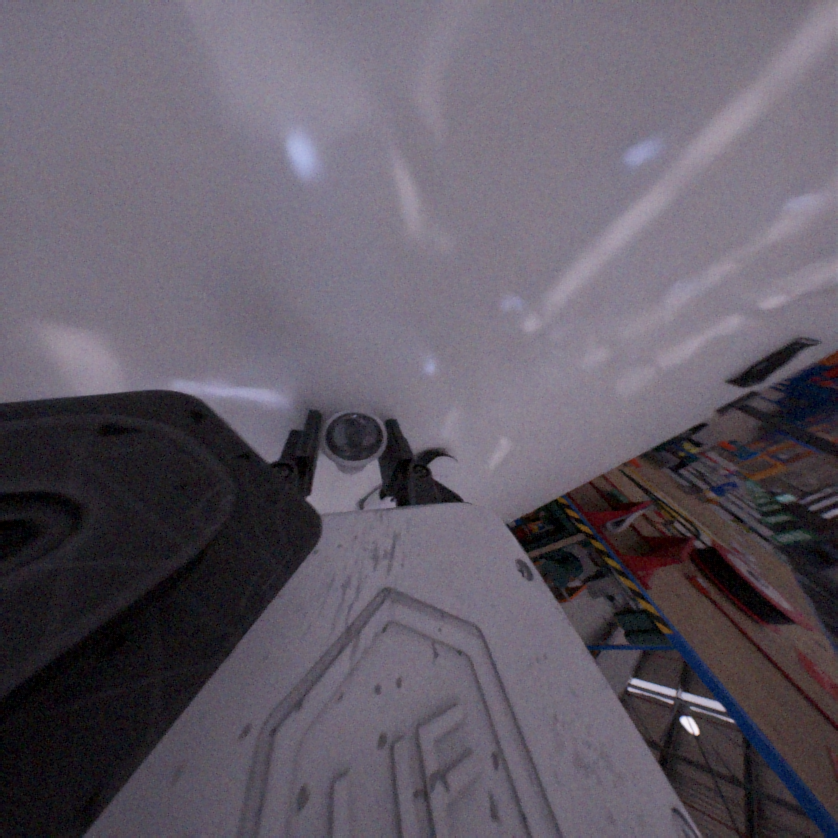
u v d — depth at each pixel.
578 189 0.073
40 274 0.053
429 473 0.096
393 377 0.112
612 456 0.452
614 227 0.087
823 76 0.070
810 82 0.070
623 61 0.055
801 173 0.093
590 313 0.119
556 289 0.101
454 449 0.198
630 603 1.418
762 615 1.303
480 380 0.134
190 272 0.061
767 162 0.085
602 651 3.490
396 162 0.057
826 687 1.161
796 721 0.889
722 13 0.054
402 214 0.065
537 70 0.052
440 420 0.155
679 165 0.077
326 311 0.079
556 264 0.091
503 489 0.379
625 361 0.170
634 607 1.399
